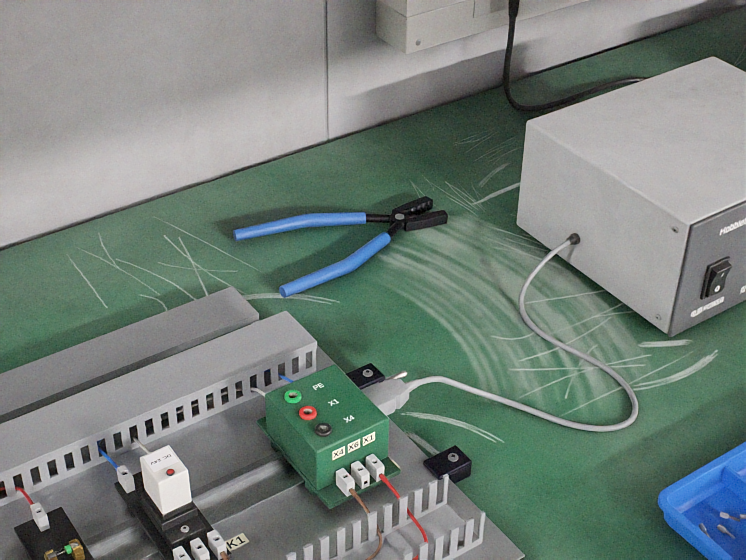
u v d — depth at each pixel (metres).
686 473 0.853
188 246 1.076
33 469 0.829
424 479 0.829
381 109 1.268
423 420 0.895
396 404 0.847
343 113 1.240
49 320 0.987
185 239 1.085
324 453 0.785
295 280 1.012
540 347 0.966
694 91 1.076
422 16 1.161
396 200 1.142
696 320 0.975
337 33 1.181
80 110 1.057
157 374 0.868
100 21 1.023
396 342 0.969
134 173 1.126
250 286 1.028
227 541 0.781
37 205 1.082
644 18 1.444
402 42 1.171
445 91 1.310
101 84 1.056
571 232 1.028
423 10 1.158
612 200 0.967
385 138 1.239
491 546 0.781
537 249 1.078
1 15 0.968
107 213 1.131
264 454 0.847
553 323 0.992
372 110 1.262
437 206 1.134
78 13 1.007
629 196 0.948
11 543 0.778
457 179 1.175
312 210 1.126
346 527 0.793
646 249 0.952
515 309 1.006
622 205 0.959
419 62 1.265
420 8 1.154
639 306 0.984
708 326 0.991
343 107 1.236
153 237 1.087
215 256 1.064
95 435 0.818
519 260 1.064
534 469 0.855
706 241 0.920
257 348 0.893
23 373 0.921
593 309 1.008
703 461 0.863
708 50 1.420
